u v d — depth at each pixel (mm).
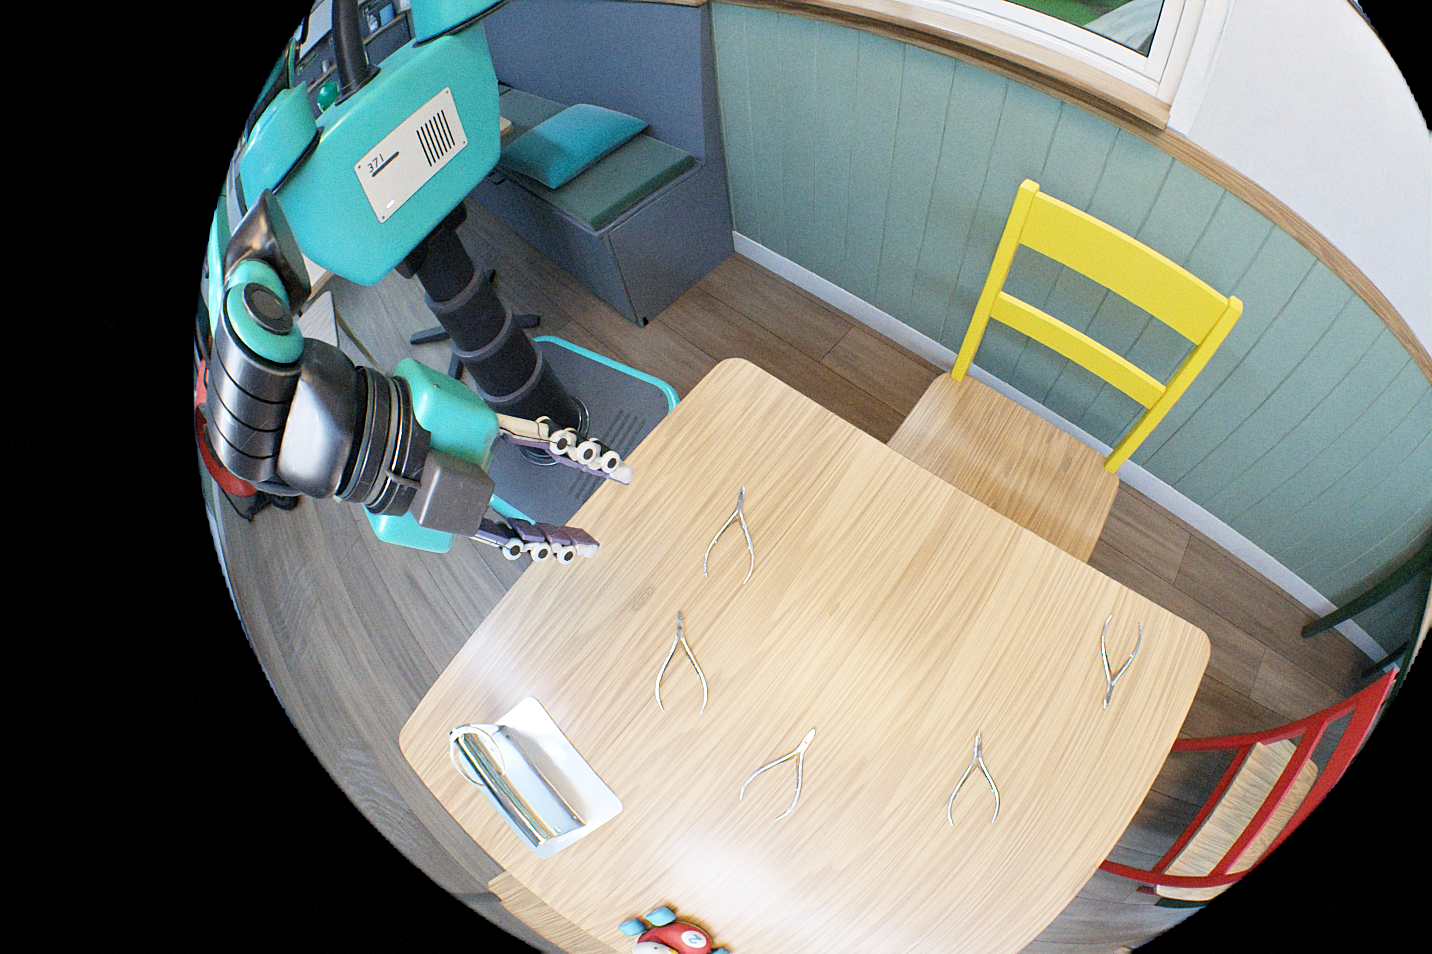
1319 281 670
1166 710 417
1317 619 1073
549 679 429
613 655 453
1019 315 849
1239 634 1099
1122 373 787
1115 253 678
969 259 1241
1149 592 1199
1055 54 791
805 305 1716
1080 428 1376
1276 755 532
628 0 1199
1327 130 493
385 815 565
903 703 442
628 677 442
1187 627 470
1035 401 1426
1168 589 1200
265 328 102
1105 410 1272
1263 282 769
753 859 342
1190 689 427
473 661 424
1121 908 625
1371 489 760
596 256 1428
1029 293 1193
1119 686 440
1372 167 449
